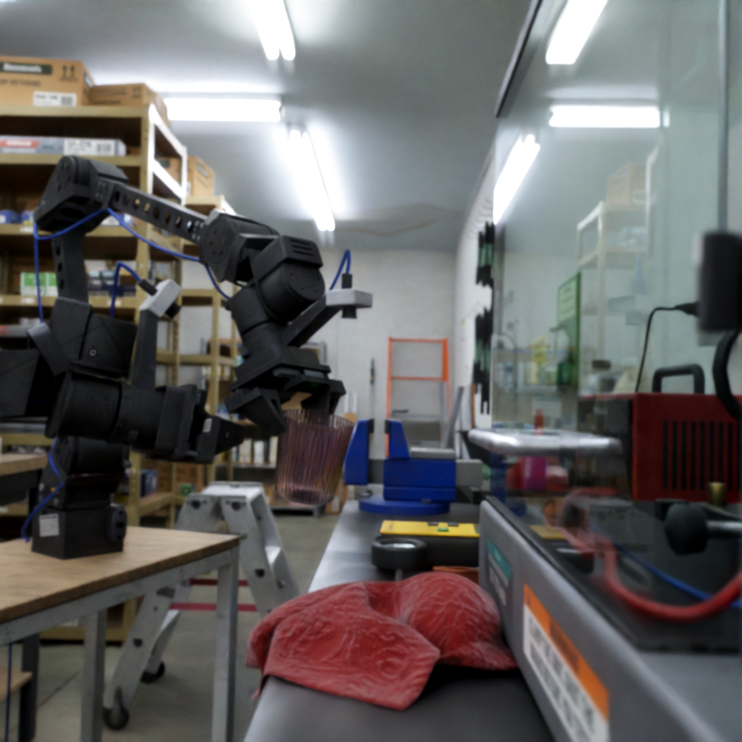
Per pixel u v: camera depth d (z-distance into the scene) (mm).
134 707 2819
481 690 542
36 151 3610
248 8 3426
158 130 3845
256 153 5421
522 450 475
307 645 586
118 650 3449
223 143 5228
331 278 8101
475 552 922
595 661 347
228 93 4377
